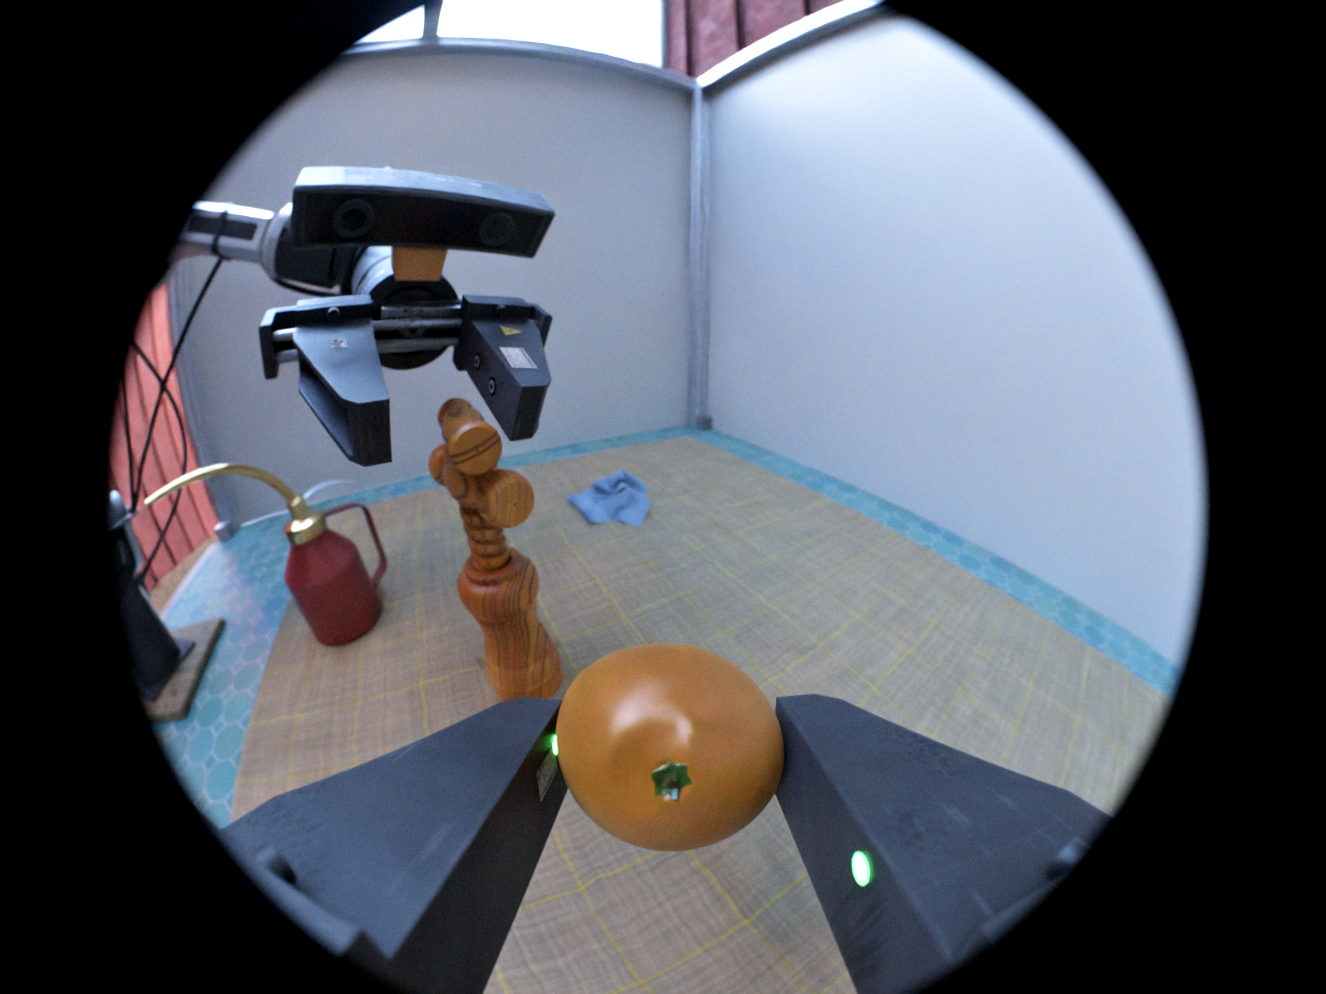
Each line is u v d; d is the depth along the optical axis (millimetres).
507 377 131
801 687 241
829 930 95
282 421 432
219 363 323
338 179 77
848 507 497
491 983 70
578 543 414
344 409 109
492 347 137
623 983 80
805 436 632
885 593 327
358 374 94
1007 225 241
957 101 198
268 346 94
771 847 143
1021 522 337
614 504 465
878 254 408
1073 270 196
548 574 364
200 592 264
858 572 361
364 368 97
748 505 502
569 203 544
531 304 190
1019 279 259
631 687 63
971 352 347
